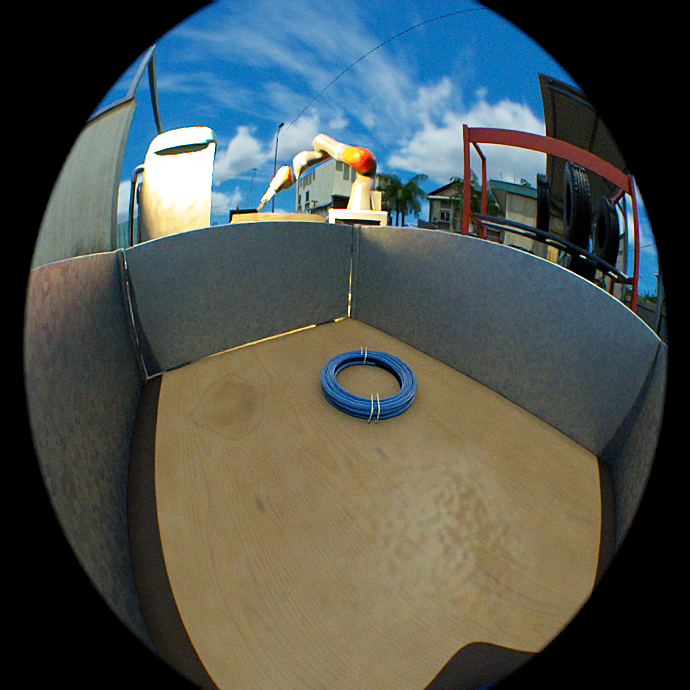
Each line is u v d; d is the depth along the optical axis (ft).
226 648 0.189
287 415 1.360
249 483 0.895
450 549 0.625
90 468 0.275
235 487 0.856
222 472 0.909
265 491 0.876
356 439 1.227
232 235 1.695
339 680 0.173
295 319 2.510
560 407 1.066
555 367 1.099
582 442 0.831
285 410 1.399
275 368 1.836
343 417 1.385
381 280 2.512
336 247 2.554
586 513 0.373
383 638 0.334
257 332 2.225
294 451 1.117
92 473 0.278
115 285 0.869
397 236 2.169
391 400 1.394
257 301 2.114
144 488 0.626
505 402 1.493
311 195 61.778
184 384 1.480
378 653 0.277
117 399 0.762
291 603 0.449
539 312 1.168
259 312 2.170
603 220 1.130
